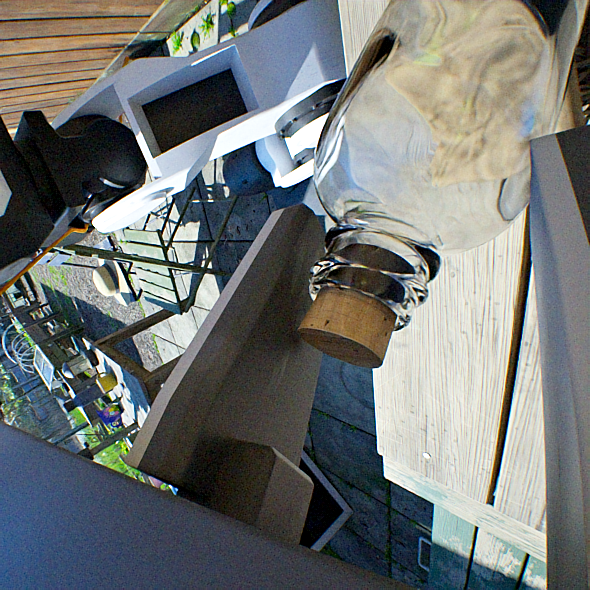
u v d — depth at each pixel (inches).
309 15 16.24
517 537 17.95
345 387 61.08
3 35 41.20
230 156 38.76
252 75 17.17
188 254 82.71
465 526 30.09
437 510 31.98
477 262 8.46
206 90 19.13
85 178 18.37
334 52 16.65
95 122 18.86
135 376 56.48
